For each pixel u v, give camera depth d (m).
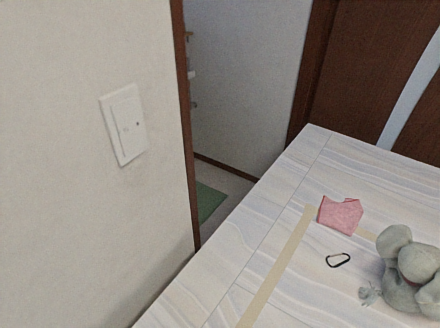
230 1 1.262
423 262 0.483
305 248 0.724
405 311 0.573
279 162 1.002
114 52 0.318
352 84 1.134
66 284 0.422
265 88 1.482
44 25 0.242
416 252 0.500
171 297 0.625
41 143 0.291
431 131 1.058
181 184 0.606
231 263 0.693
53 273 0.388
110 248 0.485
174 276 0.794
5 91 0.239
